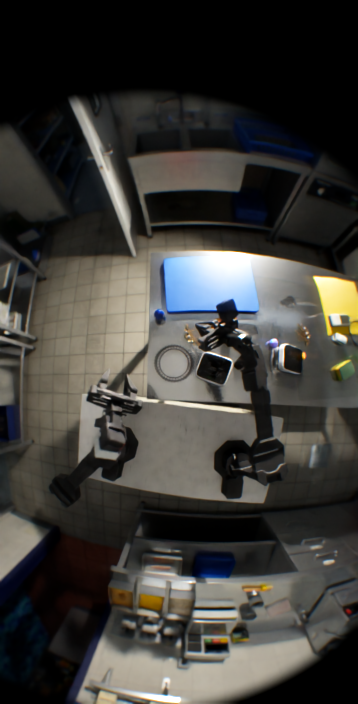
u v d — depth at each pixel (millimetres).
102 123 471
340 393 579
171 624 766
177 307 697
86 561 1891
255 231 1362
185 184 904
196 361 707
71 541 1912
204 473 858
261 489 801
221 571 1058
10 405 1747
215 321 495
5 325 1403
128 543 1115
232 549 1044
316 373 604
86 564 1895
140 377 1666
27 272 1771
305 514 1170
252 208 1166
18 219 1487
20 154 738
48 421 1877
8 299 1389
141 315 1642
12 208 1367
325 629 393
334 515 1034
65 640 1327
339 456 1294
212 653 522
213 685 370
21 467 1998
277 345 613
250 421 807
